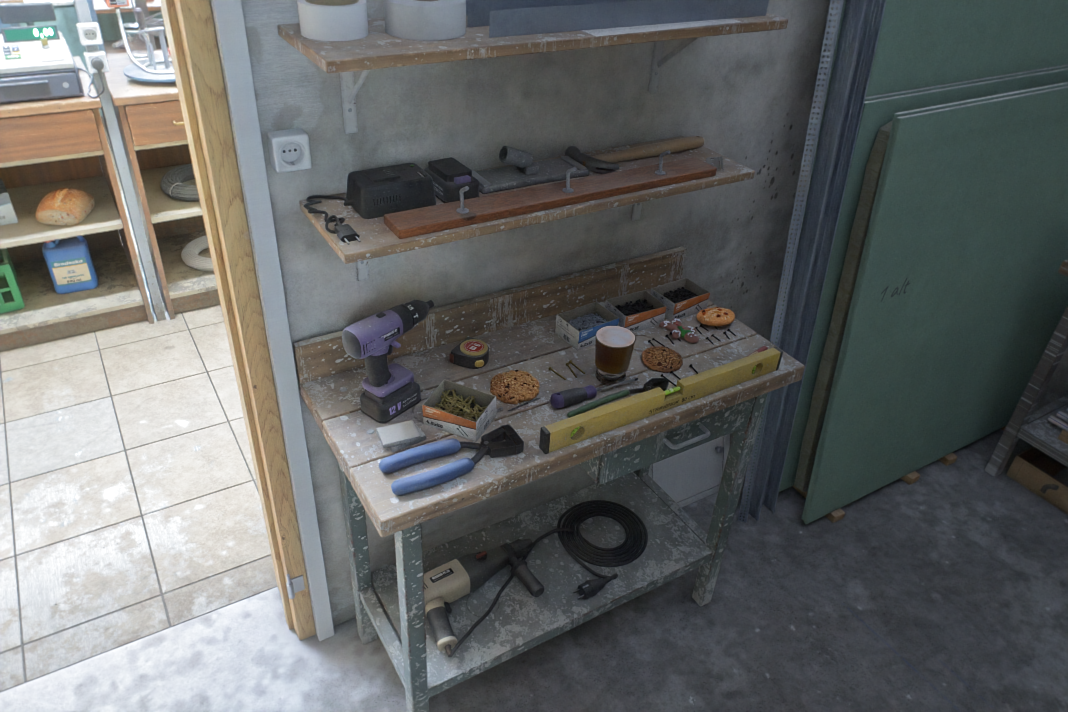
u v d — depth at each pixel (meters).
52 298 3.162
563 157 1.626
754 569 2.317
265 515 1.855
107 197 3.195
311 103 1.352
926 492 2.624
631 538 2.089
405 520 1.331
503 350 1.737
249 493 2.475
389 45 1.180
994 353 2.592
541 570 1.997
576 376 1.663
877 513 2.532
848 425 2.305
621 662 2.040
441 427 1.498
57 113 2.677
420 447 1.418
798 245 2.049
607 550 2.053
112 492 2.451
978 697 2.004
